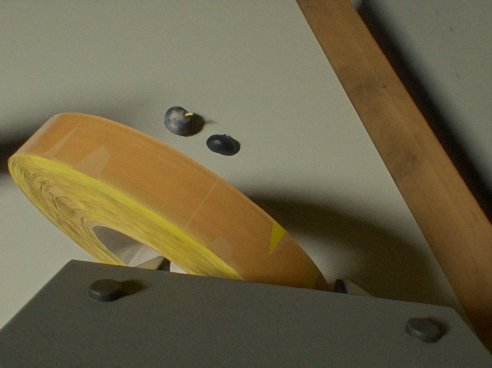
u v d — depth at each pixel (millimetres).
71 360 66
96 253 198
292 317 86
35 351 67
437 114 440
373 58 304
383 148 268
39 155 122
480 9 354
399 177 258
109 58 294
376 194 251
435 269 230
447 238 240
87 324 75
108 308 81
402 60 474
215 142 255
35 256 226
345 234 238
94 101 276
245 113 276
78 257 227
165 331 76
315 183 253
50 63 290
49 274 222
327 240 236
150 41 303
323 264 229
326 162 260
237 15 319
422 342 83
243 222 114
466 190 256
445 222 245
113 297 83
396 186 254
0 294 216
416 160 264
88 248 199
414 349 80
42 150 123
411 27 445
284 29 313
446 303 221
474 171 409
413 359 77
